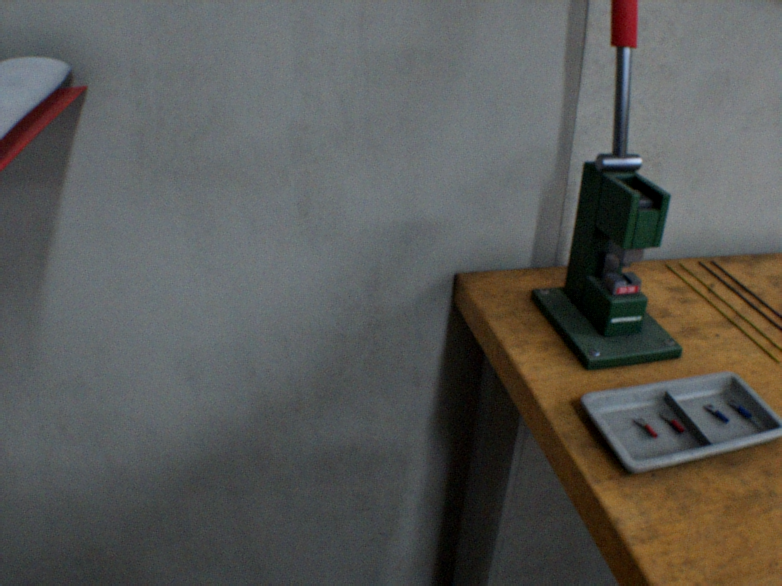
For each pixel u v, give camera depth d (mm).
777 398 521
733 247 784
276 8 536
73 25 499
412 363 760
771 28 639
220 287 659
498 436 749
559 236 717
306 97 583
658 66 638
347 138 611
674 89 655
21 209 568
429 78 599
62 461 722
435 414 807
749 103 683
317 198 635
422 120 618
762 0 619
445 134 630
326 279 681
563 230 714
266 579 901
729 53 646
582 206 597
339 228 656
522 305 651
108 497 764
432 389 786
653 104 659
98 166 569
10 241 581
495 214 686
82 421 701
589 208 584
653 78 644
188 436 743
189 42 534
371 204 651
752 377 549
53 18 491
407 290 709
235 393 727
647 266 742
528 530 970
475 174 659
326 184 630
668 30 619
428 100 609
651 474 444
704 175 719
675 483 435
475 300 657
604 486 434
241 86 565
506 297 664
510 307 647
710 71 653
